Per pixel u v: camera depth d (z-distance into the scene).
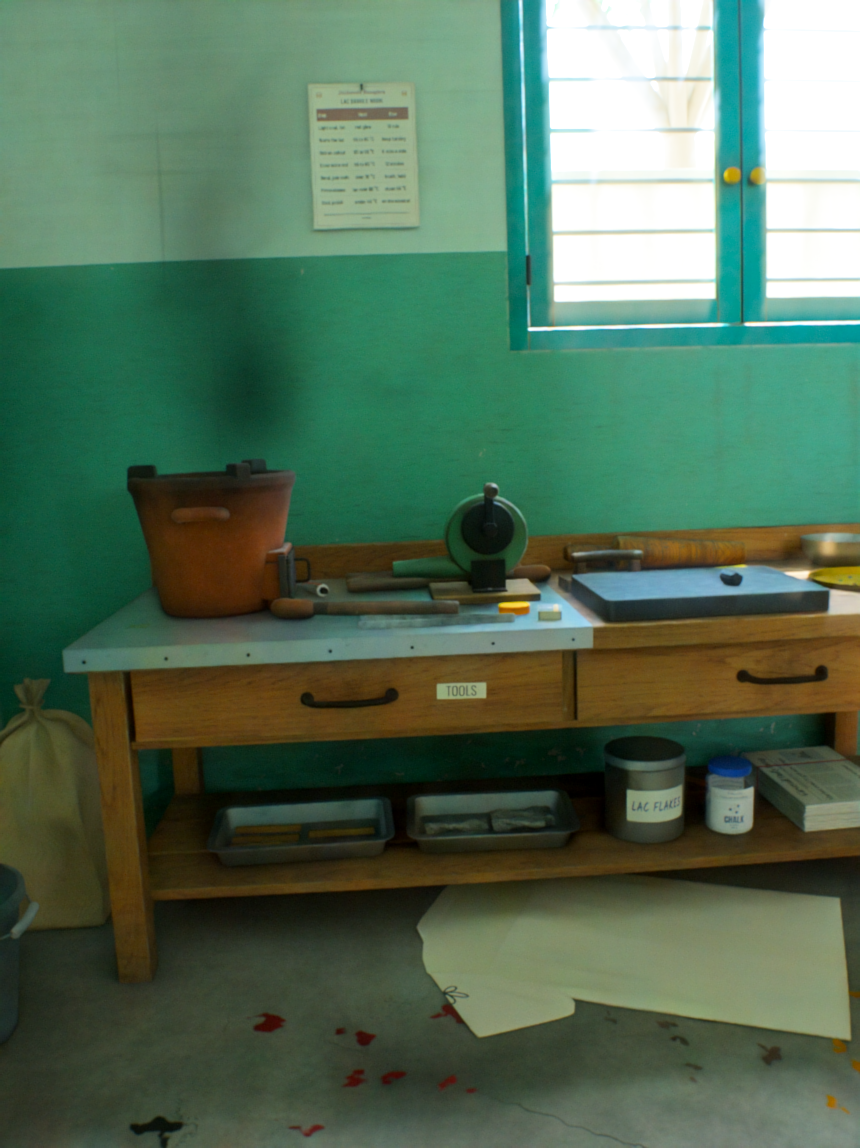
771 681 1.458
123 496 1.967
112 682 1.437
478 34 1.878
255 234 1.908
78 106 1.852
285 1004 1.443
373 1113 1.199
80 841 1.678
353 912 1.720
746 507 2.048
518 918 1.660
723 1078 1.236
